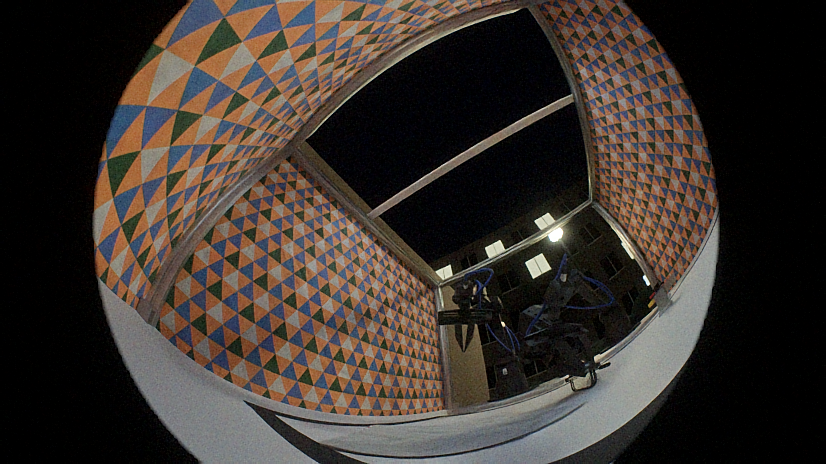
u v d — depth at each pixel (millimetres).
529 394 336
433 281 1275
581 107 529
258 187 522
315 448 65
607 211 744
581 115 562
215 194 316
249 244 424
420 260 2483
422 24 358
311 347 433
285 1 58
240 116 199
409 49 484
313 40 172
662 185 211
